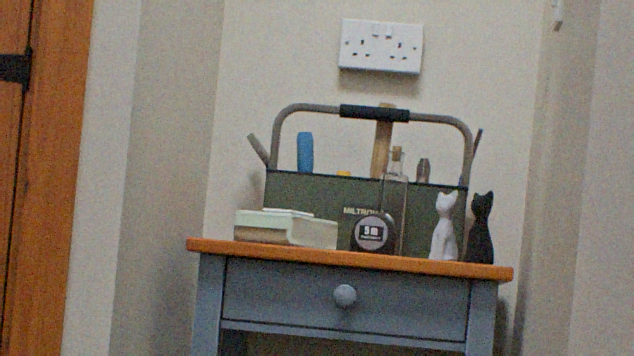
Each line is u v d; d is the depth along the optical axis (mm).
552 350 1752
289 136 2869
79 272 2171
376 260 2409
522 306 2548
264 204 2680
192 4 2551
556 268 1817
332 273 2444
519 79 2832
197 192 2778
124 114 2166
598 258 1534
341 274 2443
